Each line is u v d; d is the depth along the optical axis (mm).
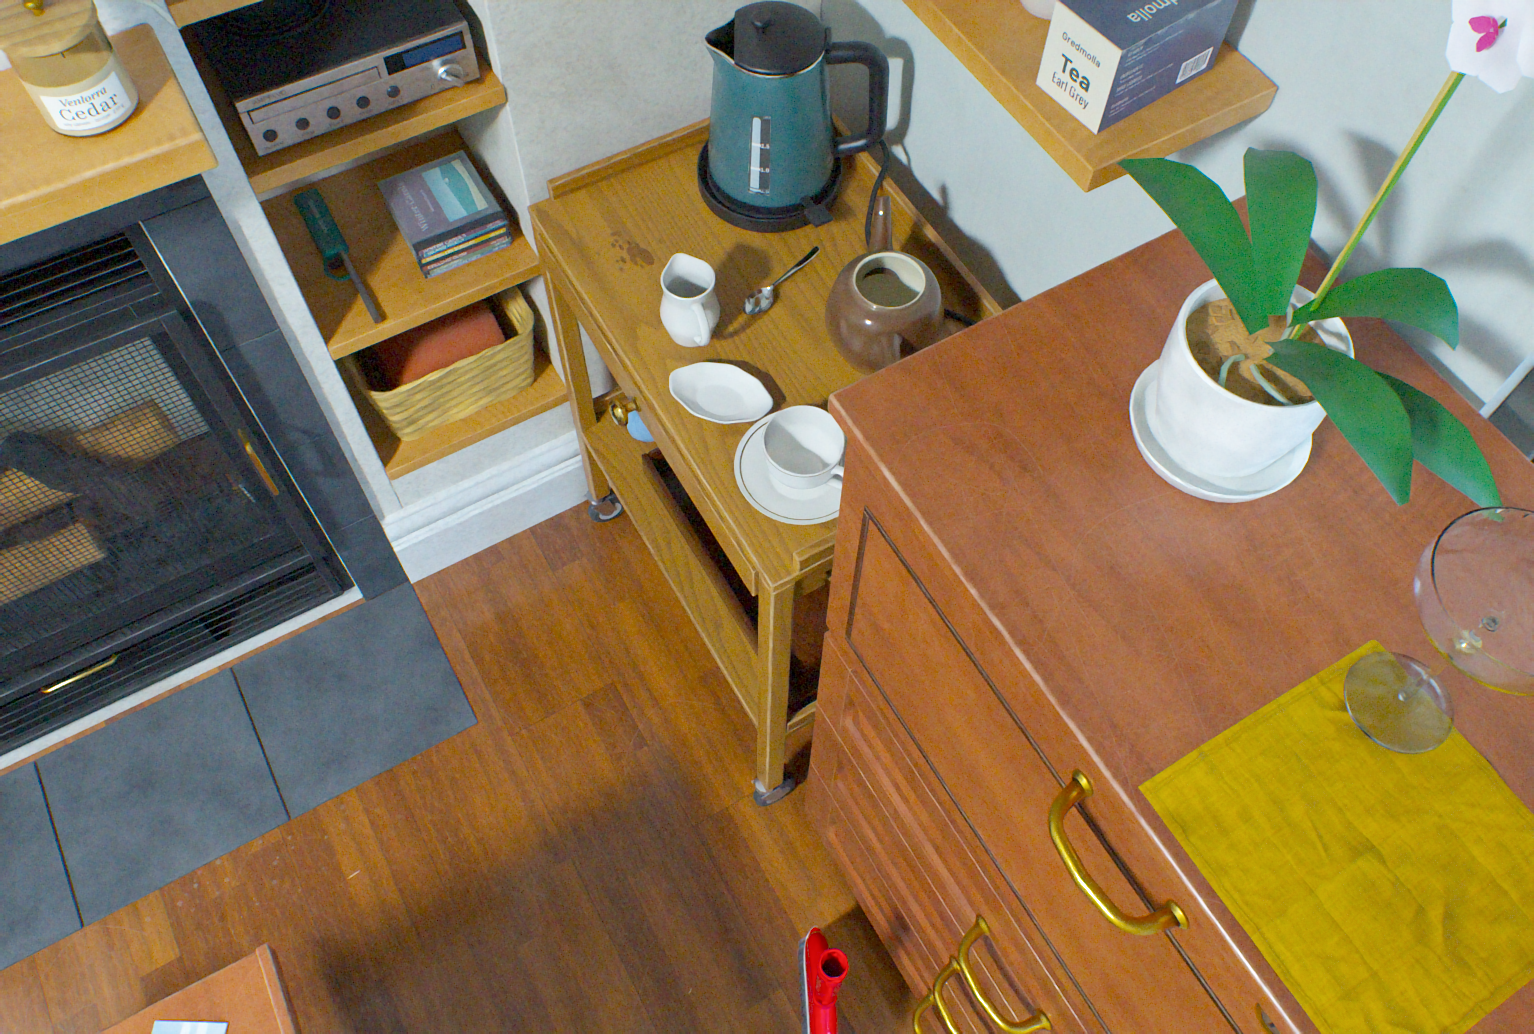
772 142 1423
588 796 1924
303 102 1338
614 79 1526
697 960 1803
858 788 1442
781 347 1430
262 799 1903
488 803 1914
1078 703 809
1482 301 923
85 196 1083
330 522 1872
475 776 1935
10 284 1390
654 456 1841
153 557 1856
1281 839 765
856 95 1646
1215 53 994
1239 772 787
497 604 2088
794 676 1707
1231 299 824
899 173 1634
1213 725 804
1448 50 601
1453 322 748
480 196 1675
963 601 905
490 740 1966
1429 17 861
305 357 1605
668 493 1802
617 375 1470
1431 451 761
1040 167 1347
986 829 1088
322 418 1690
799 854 1886
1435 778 788
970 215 1521
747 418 1359
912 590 991
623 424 1428
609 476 1873
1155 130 972
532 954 1802
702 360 1417
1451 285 941
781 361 1420
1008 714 923
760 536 1301
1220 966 789
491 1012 1760
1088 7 923
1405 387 781
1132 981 936
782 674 1485
